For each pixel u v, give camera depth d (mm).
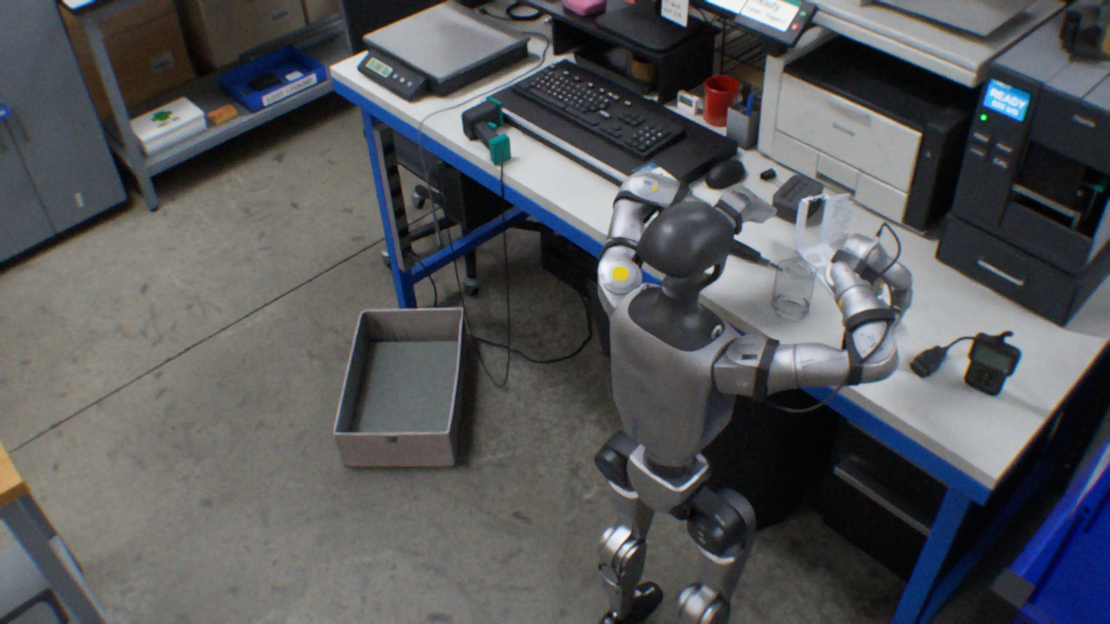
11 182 3283
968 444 1526
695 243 1364
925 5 1811
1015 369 1643
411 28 2547
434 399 2886
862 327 1389
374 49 2509
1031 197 1636
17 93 3150
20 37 3066
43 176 3361
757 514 2450
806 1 1906
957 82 1909
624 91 2323
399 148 3036
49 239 3535
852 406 1649
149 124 3649
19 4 3012
